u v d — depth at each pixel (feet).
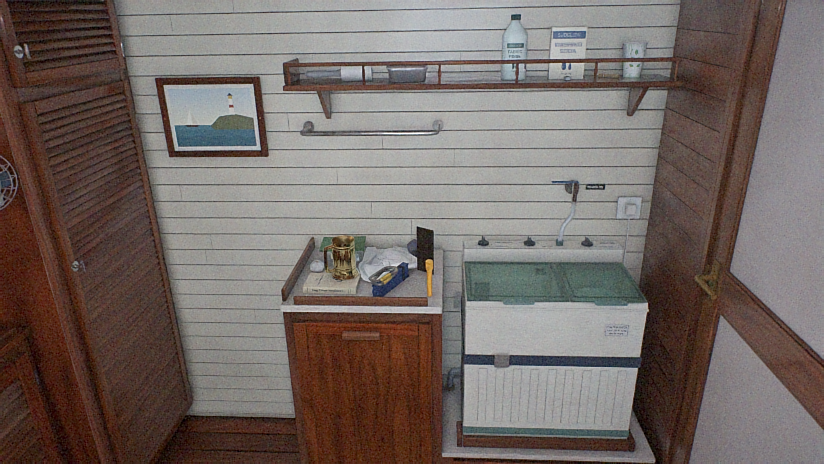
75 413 6.186
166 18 6.587
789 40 4.305
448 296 7.729
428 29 6.462
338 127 6.946
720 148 5.224
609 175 6.971
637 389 7.535
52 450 6.130
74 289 5.770
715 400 5.453
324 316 6.207
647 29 6.325
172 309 7.839
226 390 8.552
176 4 6.524
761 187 4.677
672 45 6.371
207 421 8.645
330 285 6.338
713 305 5.431
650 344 7.067
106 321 6.329
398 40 6.525
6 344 5.483
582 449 6.732
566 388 6.502
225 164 7.211
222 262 7.740
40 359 5.940
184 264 7.801
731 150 5.109
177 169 7.276
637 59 5.848
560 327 6.217
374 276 6.224
